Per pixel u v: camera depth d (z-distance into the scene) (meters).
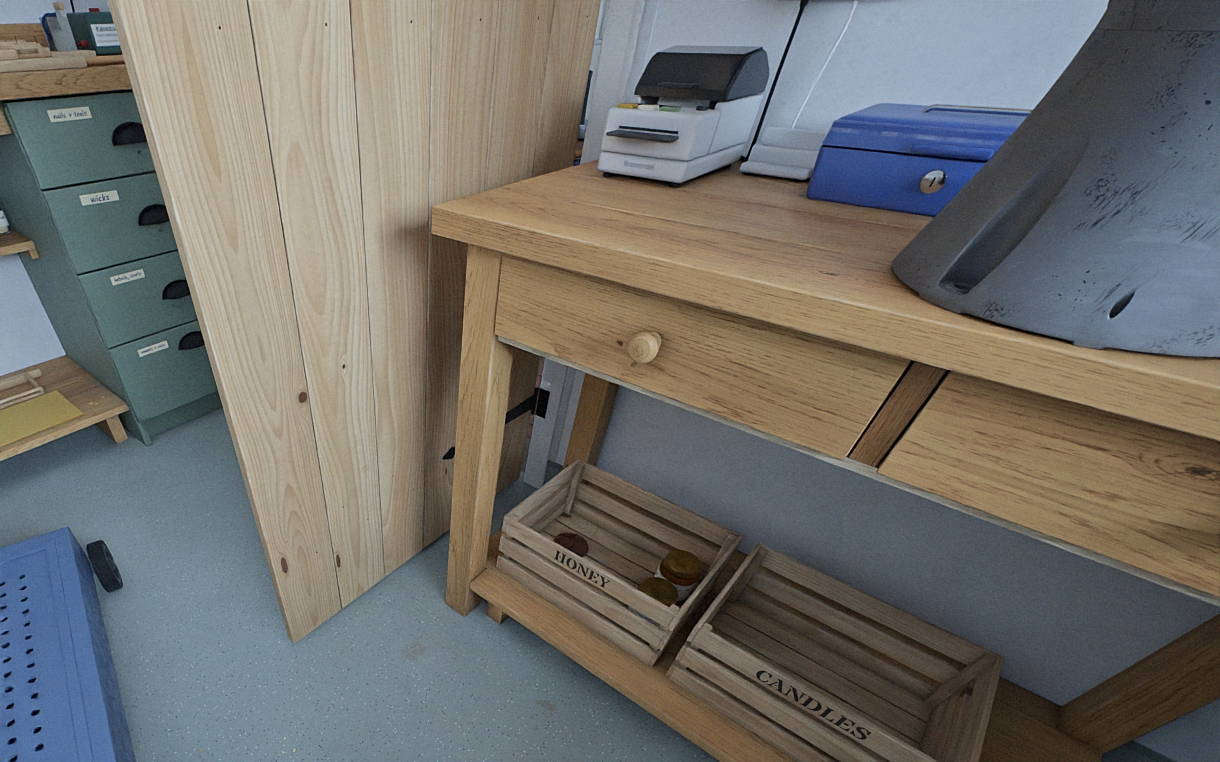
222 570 1.335
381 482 1.095
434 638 1.180
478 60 0.765
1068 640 0.879
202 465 1.650
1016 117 0.583
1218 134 0.317
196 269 0.631
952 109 0.605
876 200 0.631
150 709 1.069
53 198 1.240
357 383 0.909
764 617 1.044
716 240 0.560
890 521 0.972
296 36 0.585
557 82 0.895
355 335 0.853
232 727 1.039
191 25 0.516
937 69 0.684
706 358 0.573
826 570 1.096
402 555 1.300
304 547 1.022
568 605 1.055
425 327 0.960
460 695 1.080
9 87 1.086
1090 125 0.355
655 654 0.956
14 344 1.759
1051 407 0.414
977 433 0.452
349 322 0.832
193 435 1.769
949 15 0.657
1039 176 0.380
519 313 0.707
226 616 1.232
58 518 1.484
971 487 0.472
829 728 0.882
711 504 1.200
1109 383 0.366
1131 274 0.352
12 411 1.586
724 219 0.615
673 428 1.173
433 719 1.045
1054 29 0.613
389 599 1.261
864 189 0.633
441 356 1.032
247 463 0.826
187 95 0.541
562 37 0.855
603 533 1.219
